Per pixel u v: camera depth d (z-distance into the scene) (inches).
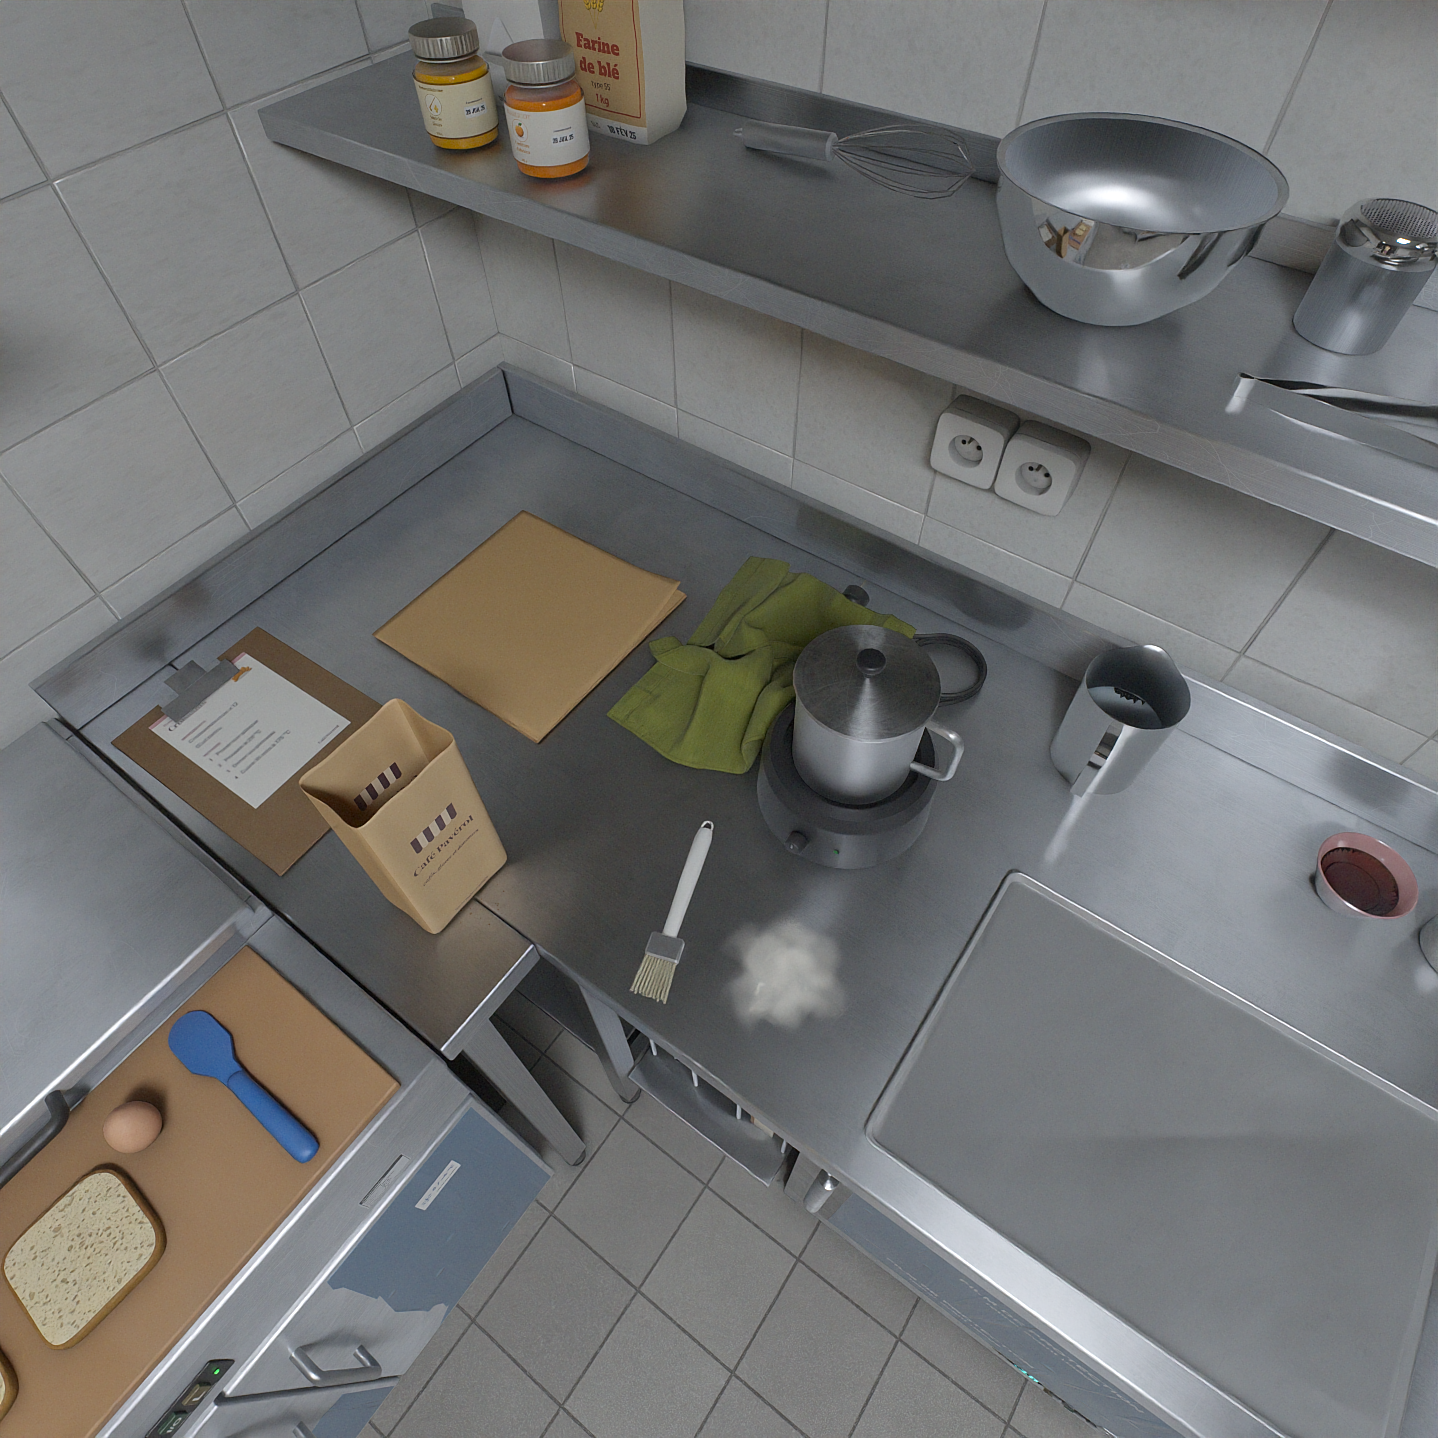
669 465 50.94
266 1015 33.29
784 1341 55.96
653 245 28.58
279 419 44.81
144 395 38.69
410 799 29.57
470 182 31.57
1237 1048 32.69
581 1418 53.65
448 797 31.53
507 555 48.53
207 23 33.75
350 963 35.07
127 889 34.84
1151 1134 30.96
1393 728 36.29
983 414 36.96
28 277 32.97
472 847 34.67
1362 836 35.91
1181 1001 33.78
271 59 36.30
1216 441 22.06
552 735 41.65
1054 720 41.89
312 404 45.99
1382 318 23.34
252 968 34.40
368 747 31.31
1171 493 35.27
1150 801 39.17
